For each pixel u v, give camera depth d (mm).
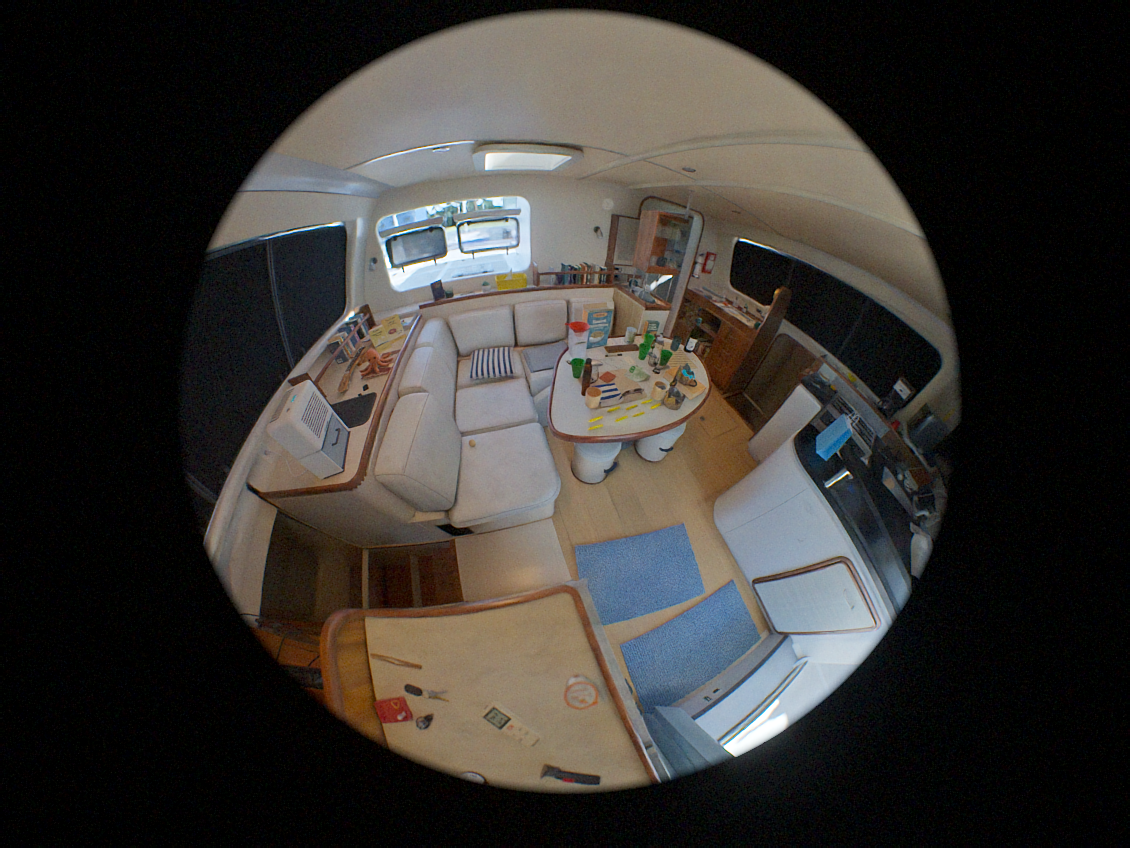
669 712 408
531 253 1769
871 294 707
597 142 640
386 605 1241
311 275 695
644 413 1135
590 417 1108
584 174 1215
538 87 256
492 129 482
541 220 1574
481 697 220
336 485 546
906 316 471
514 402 1533
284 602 486
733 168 555
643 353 1444
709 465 1706
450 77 160
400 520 855
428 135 413
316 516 625
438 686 217
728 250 2005
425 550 1295
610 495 1524
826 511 557
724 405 2260
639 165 887
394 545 1096
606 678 265
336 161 306
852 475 463
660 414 1146
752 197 767
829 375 1207
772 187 541
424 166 718
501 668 282
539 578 1101
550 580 1097
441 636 312
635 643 815
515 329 1927
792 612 577
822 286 1150
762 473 969
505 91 259
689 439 1905
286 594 542
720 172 657
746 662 568
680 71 139
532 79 220
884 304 629
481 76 182
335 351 962
